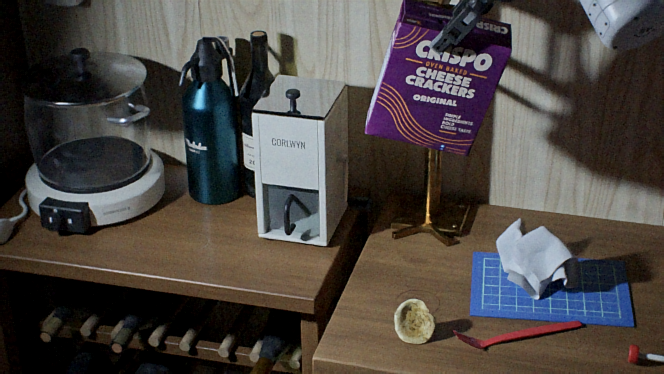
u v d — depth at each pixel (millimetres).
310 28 2058
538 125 2034
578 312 1837
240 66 2129
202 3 2089
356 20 2028
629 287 1898
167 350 2176
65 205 2024
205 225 2071
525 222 2069
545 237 1874
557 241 1868
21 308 2328
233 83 2020
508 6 1947
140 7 2125
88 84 1989
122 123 1972
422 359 1745
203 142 2067
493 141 2070
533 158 2066
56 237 2044
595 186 2061
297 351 2109
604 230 2044
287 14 2057
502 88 2018
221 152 2081
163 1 2107
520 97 2018
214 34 2112
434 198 2057
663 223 2061
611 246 2001
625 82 1958
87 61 2056
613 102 1979
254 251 1998
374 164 2153
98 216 2044
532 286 1881
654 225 2057
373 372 1734
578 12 1922
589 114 2000
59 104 1957
